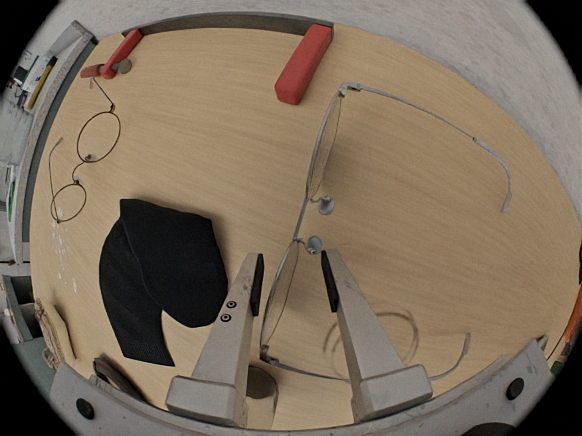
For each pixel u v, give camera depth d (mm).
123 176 137
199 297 122
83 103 157
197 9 157
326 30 113
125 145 139
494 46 72
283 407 113
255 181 127
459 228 114
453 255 113
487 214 112
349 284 77
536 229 104
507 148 113
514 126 113
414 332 111
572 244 86
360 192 121
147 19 167
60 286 141
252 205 126
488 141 115
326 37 115
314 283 120
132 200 120
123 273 128
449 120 120
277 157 127
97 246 135
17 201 134
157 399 120
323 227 122
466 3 54
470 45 92
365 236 119
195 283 122
